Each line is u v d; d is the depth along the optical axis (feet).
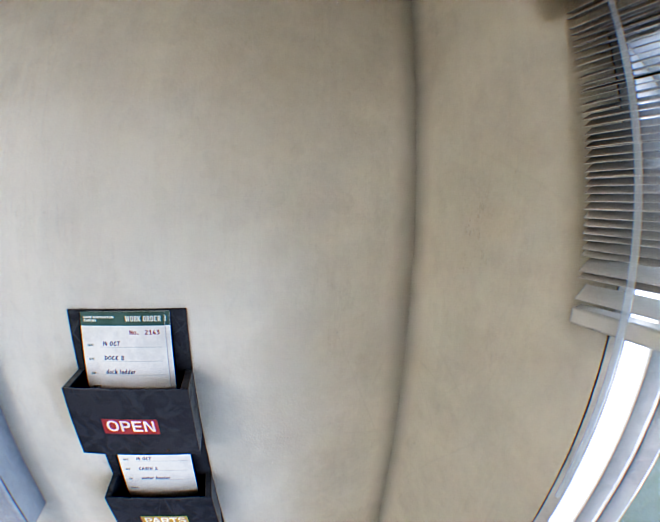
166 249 1.294
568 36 0.666
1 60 0.818
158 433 1.166
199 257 1.350
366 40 1.458
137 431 1.131
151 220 1.253
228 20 1.212
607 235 0.581
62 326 1.148
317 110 1.434
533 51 0.819
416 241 1.689
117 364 1.207
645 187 0.485
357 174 1.549
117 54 1.064
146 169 1.213
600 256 0.607
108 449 1.087
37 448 1.111
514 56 0.907
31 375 1.094
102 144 1.121
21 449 1.068
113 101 1.104
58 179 1.066
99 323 1.188
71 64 0.987
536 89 0.848
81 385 1.133
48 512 1.128
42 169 1.027
